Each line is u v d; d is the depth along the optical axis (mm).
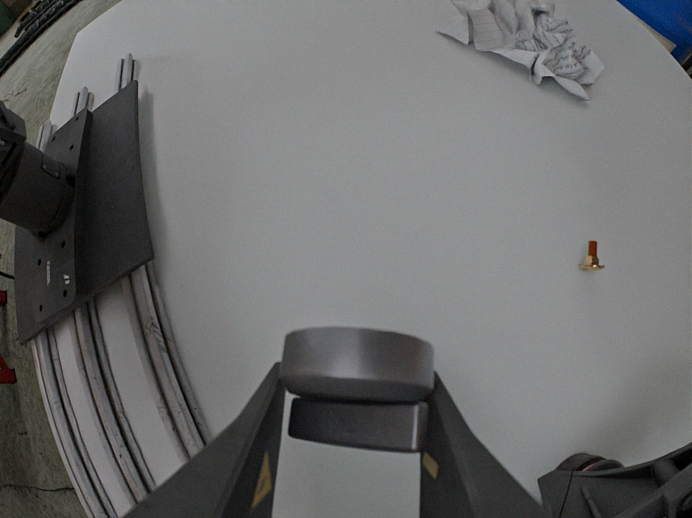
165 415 149
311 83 223
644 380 145
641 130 195
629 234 173
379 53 228
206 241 196
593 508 75
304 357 72
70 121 204
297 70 229
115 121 205
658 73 216
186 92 236
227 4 275
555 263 174
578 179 187
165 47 264
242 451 58
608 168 188
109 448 144
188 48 257
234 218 198
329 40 237
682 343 145
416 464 152
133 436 165
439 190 192
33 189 139
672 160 185
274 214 197
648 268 165
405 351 72
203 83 237
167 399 155
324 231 191
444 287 177
